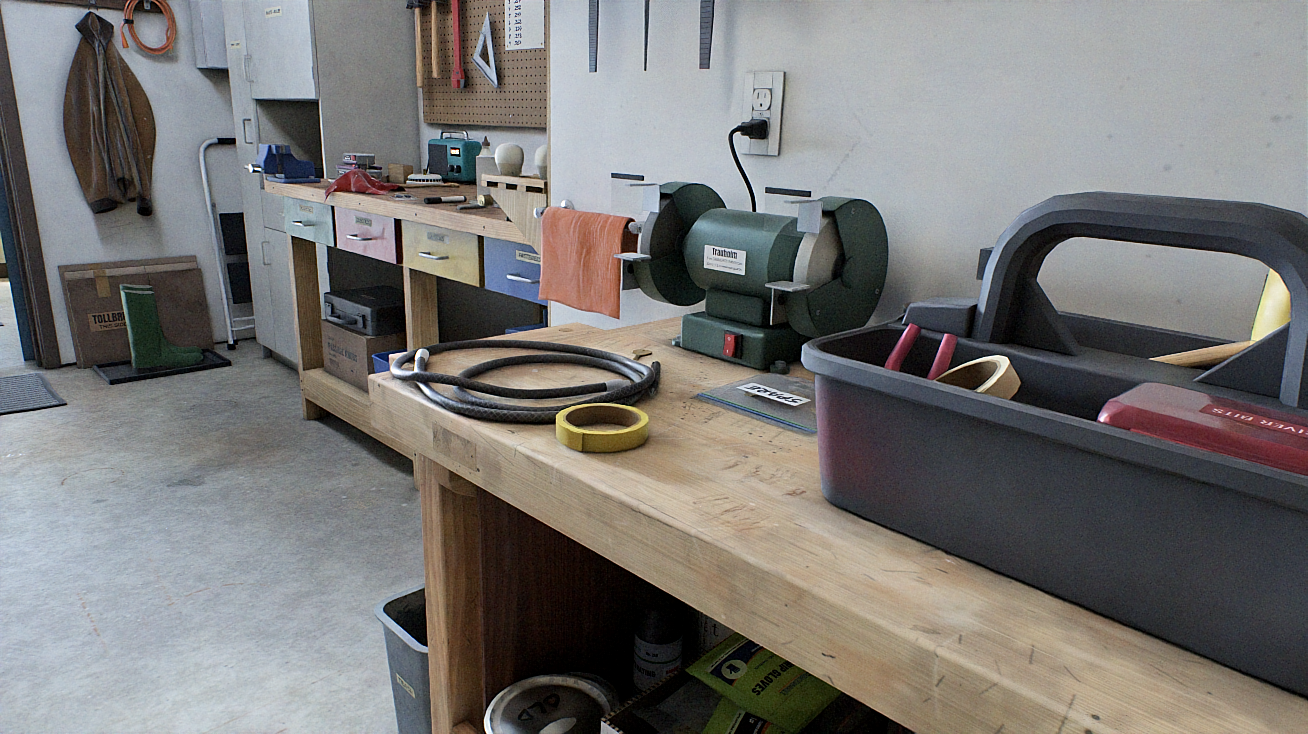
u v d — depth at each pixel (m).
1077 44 0.908
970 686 0.499
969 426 0.583
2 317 4.641
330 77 3.123
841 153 1.138
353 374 2.996
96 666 1.771
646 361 1.111
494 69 2.909
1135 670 0.496
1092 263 0.935
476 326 3.365
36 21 3.467
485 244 2.114
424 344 2.543
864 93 1.098
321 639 1.887
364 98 3.229
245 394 3.507
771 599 0.602
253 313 4.332
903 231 1.092
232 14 3.520
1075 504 0.542
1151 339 0.783
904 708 0.536
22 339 3.802
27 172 3.546
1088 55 0.902
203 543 2.289
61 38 3.536
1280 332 0.569
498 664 1.024
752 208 1.191
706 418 0.901
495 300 3.235
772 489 0.729
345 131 3.206
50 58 3.525
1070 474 0.539
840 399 0.661
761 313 1.092
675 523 0.664
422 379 0.948
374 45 3.211
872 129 1.099
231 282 4.114
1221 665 0.504
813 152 1.169
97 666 1.772
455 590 1.009
